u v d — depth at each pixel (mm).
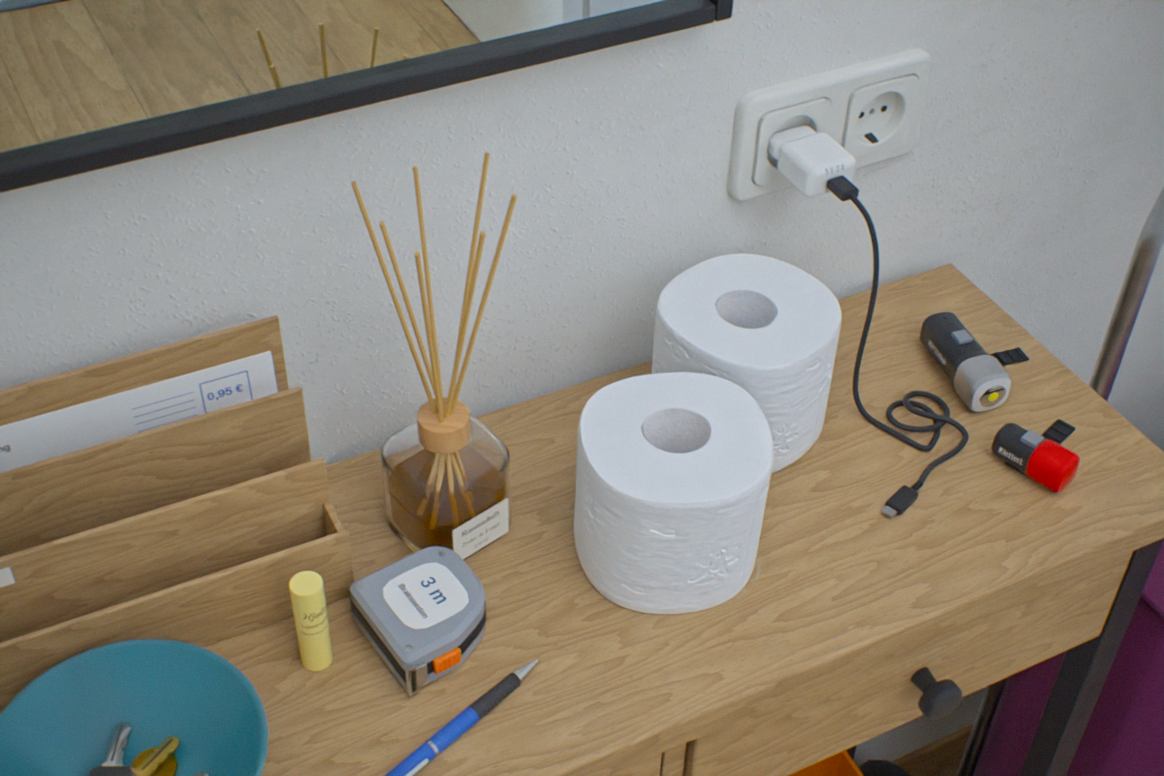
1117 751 1258
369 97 818
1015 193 1170
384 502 961
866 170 1074
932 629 913
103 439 869
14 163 753
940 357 1053
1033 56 1082
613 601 902
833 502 970
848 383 1056
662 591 883
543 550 934
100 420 861
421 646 837
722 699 854
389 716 841
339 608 897
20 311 825
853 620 899
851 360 1074
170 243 843
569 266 997
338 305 926
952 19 1021
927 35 1019
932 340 1060
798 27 961
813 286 981
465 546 916
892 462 999
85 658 814
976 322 1109
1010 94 1096
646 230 1009
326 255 898
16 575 820
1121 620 1065
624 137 950
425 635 843
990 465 999
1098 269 1288
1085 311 1319
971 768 1526
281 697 848
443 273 950
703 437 894
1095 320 1336
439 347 987
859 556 937
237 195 844
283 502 876
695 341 938
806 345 937
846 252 1120
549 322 1020
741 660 875
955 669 990
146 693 822
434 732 834
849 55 997
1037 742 1180
